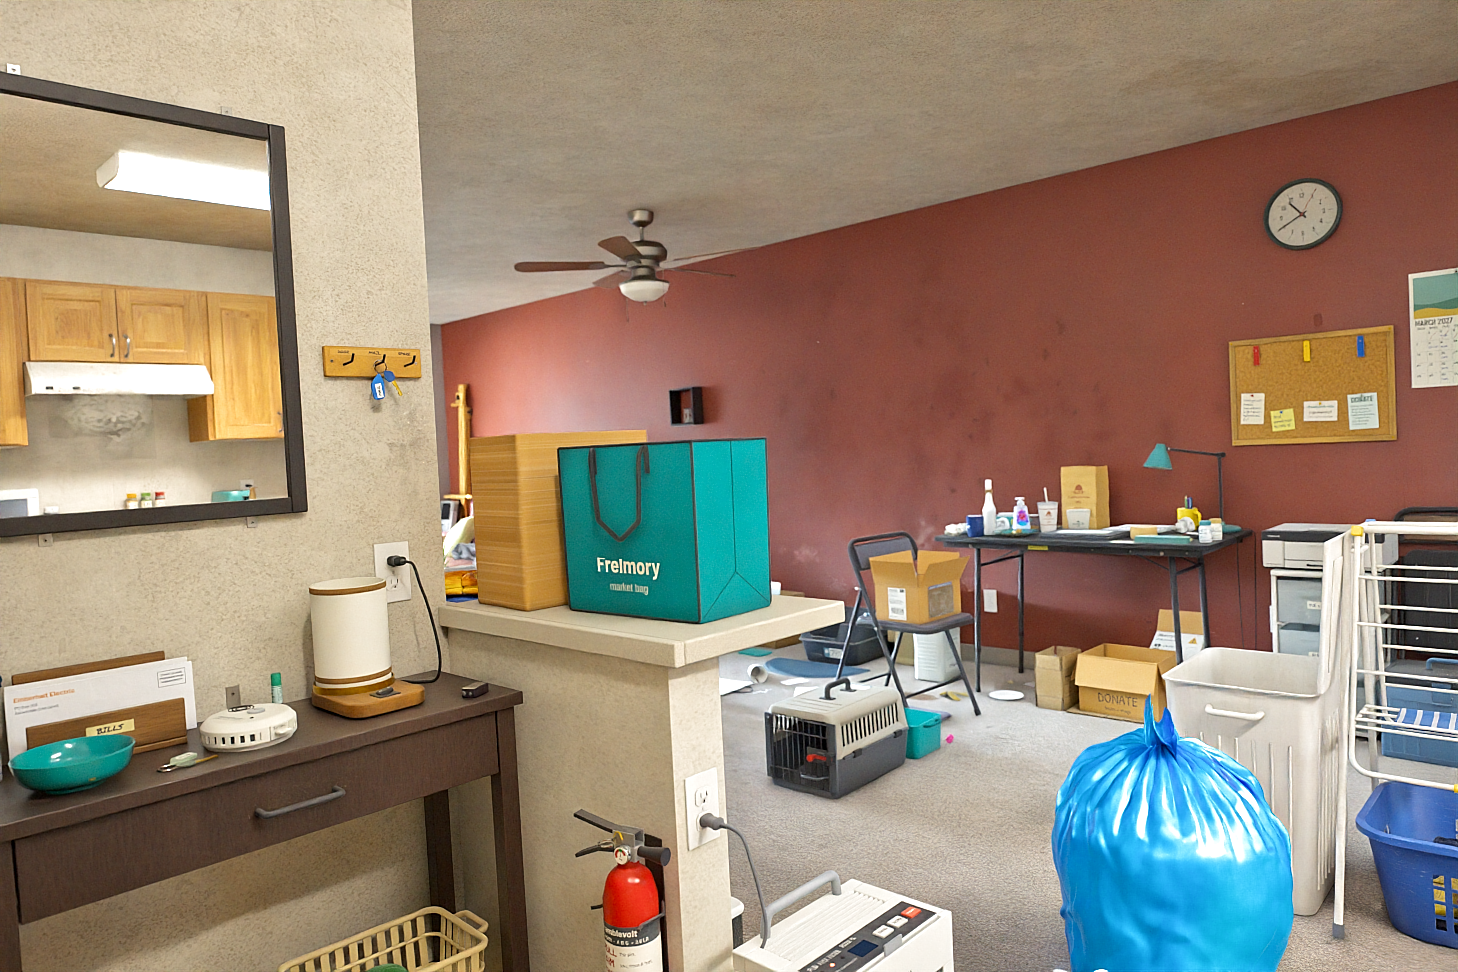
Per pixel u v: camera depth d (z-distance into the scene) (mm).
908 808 3114
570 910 1679
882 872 2663
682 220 5185
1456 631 2106
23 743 1339
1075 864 1788
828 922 1494
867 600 3946
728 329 6196
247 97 1650
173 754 1390
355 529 1780
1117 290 4464
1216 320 4174
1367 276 3778
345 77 1777
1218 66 3304
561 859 1689
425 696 1665
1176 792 1728
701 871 1510
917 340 5226
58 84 1431
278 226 1665
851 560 3994
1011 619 4935
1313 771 2273
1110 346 4502
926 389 5205
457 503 8238
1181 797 1713
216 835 1319
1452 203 3575
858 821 3029
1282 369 3997
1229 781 1779
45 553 1430
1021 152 4226
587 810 1627
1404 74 3459
